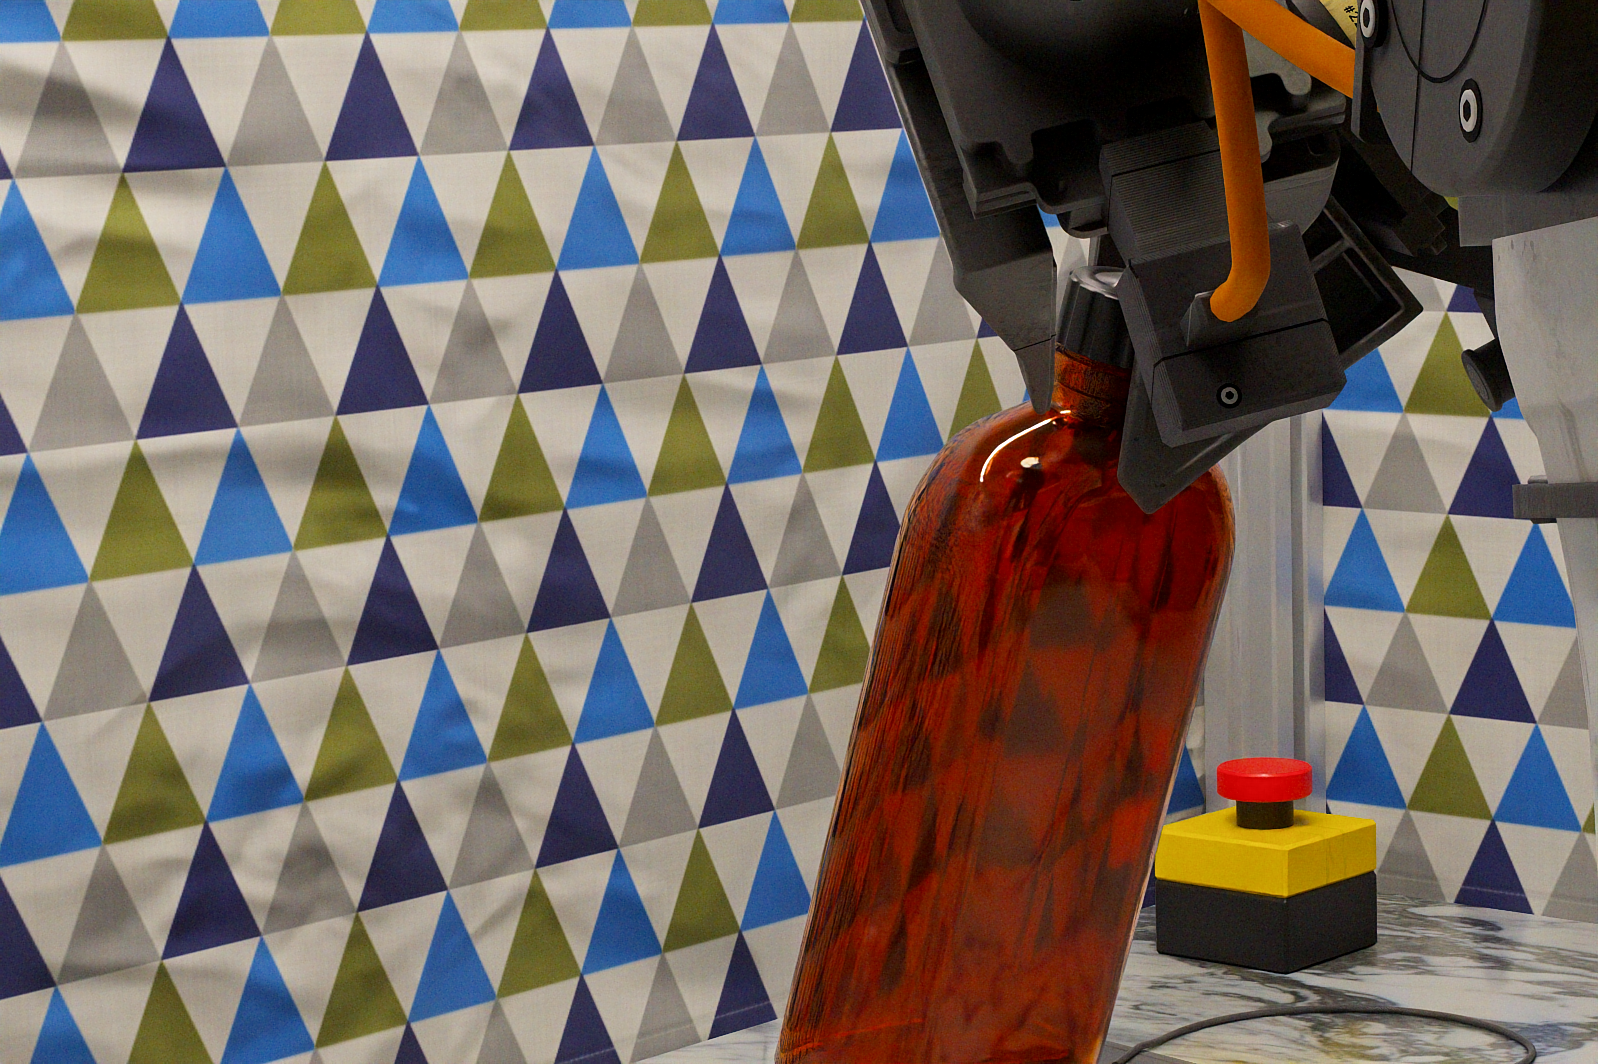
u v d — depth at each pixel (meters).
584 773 1.498
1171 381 0.776
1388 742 1.776
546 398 1.470
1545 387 0.472
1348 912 1.669
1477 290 0.986
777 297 1.561
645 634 1.517
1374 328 0.918
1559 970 1.634
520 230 1.454
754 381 1.554
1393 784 1.777
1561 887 1.724
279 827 1.386
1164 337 0.778
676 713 1.533
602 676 1.501
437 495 1.432
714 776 1.552
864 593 1.612
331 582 1.396
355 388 1.399
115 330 1.318
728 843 1.560
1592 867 1.713
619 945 1.518
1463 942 1.687
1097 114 0.811
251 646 1.371
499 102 1.442
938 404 1.639
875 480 1.613
